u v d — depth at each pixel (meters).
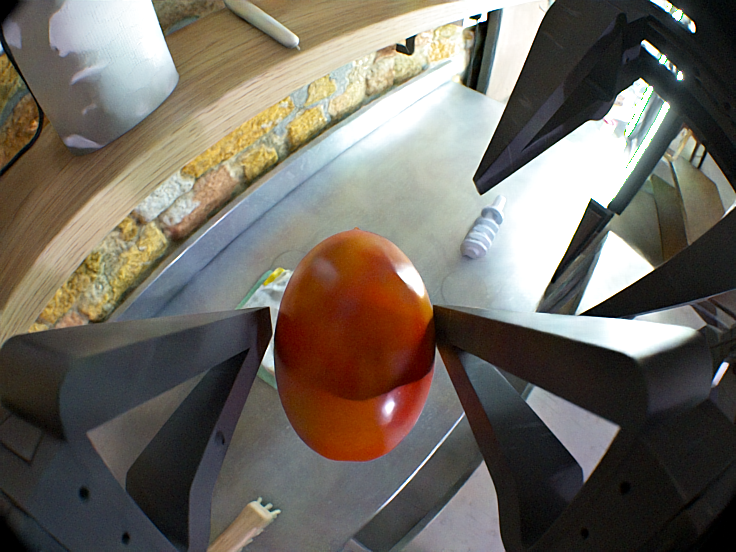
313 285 0.085
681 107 0.065
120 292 0.507
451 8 0.283
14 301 0.120
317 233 0.613
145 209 0.459
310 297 0.084
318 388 0.077
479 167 0.087
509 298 0.535
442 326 0.093
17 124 0.201
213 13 0.305
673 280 0.051
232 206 0.565
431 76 0.781
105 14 0.105
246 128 0.533
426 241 0.595
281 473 0.417
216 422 0.063
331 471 0.418
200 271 0.585
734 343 0.218
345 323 0.078
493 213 0.580
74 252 0.151
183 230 0.559
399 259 0.092
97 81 0.133
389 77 0.749
